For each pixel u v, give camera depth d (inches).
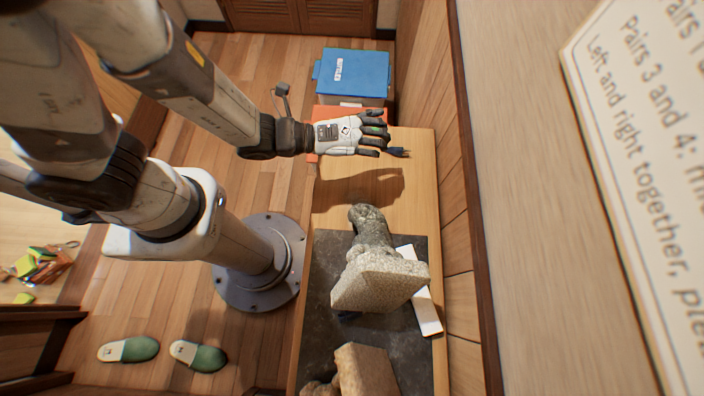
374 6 67.20
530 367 11.62
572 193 9.95
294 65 72.25
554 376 10.25
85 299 49.92
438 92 27.64
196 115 13.19
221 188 26.51
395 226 23.96
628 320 7.67
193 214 22.89
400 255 18.99
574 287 9.60
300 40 75.88
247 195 57.87
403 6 60.42
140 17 8.35
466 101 20.27
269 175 59.72
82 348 46.87
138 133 57.63
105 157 13.52
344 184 25.53
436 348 20.33
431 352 20.19
